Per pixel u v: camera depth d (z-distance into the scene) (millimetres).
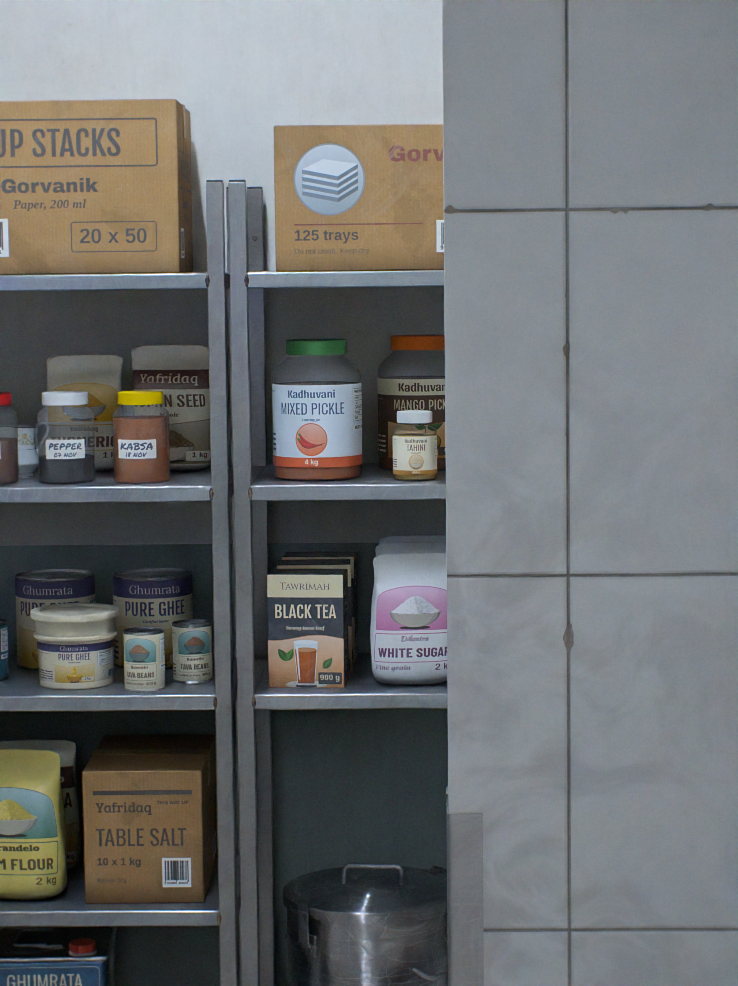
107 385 4462
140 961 4754
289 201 4174
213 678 4400
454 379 1919
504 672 1942
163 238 4199
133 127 4178
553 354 1915
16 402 4646
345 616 4307
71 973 4362
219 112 4577
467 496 1928
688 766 1946
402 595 4262
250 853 4260
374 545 4655
